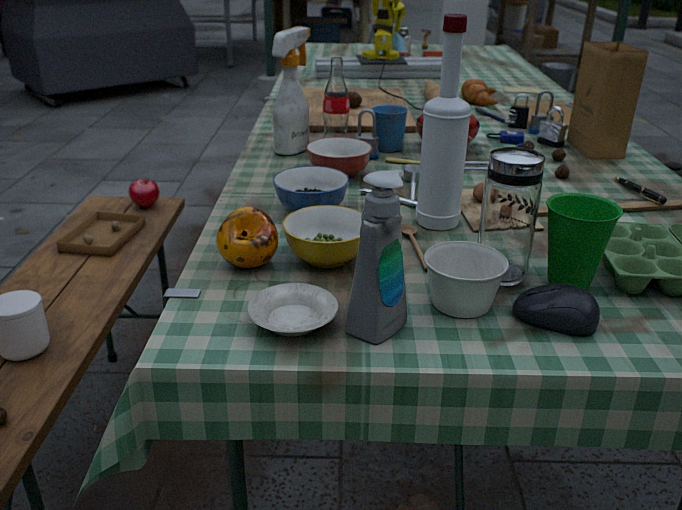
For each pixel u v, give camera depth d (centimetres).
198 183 306.4
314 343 66.0
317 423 64.9
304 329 64.8
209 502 136.5
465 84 158.9
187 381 62.5
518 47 506.2
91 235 144.9
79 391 168.5
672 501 138.4
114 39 433.4
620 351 65.5
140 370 62.1
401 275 66.4
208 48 648.3
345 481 142.2
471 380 62.0
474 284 67.2
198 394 63.2
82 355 108.2
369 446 151.9
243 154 120.8
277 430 65.3
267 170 113.0
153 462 146.5
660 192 105.8
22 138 367.3
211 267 80.5
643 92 493.8
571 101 162.0
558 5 1070.4
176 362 62.9
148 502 136.3
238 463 96.5
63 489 139.2
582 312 66.5
